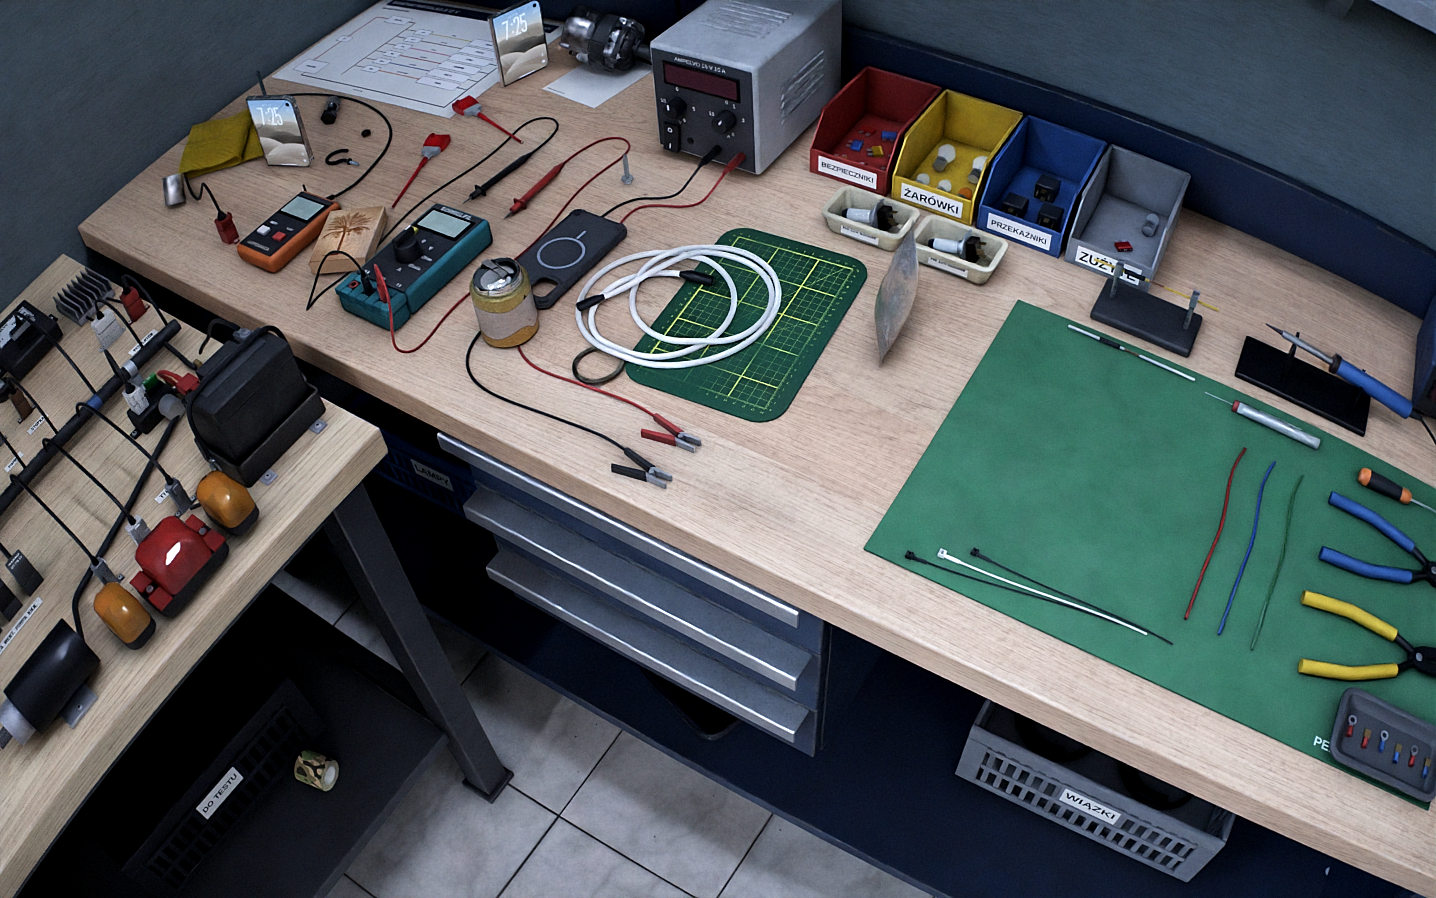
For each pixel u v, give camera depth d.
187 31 1.448
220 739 1.585
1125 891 1.409
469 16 1.671
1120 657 0.877
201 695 1.636
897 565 0.956
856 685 1.324
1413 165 1.019
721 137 1.291
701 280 1.187
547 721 1.871
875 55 1.366
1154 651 0.878
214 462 1.066
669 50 1.234
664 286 1.202
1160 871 1.420
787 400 1.081
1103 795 1.350
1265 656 0.863
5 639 0.976
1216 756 0.813
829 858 1.685
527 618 1.770
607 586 1.173
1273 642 0.870
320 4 1.666
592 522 1.084
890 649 0.942
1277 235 1.193
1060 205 1.256
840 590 0.944
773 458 1.040
